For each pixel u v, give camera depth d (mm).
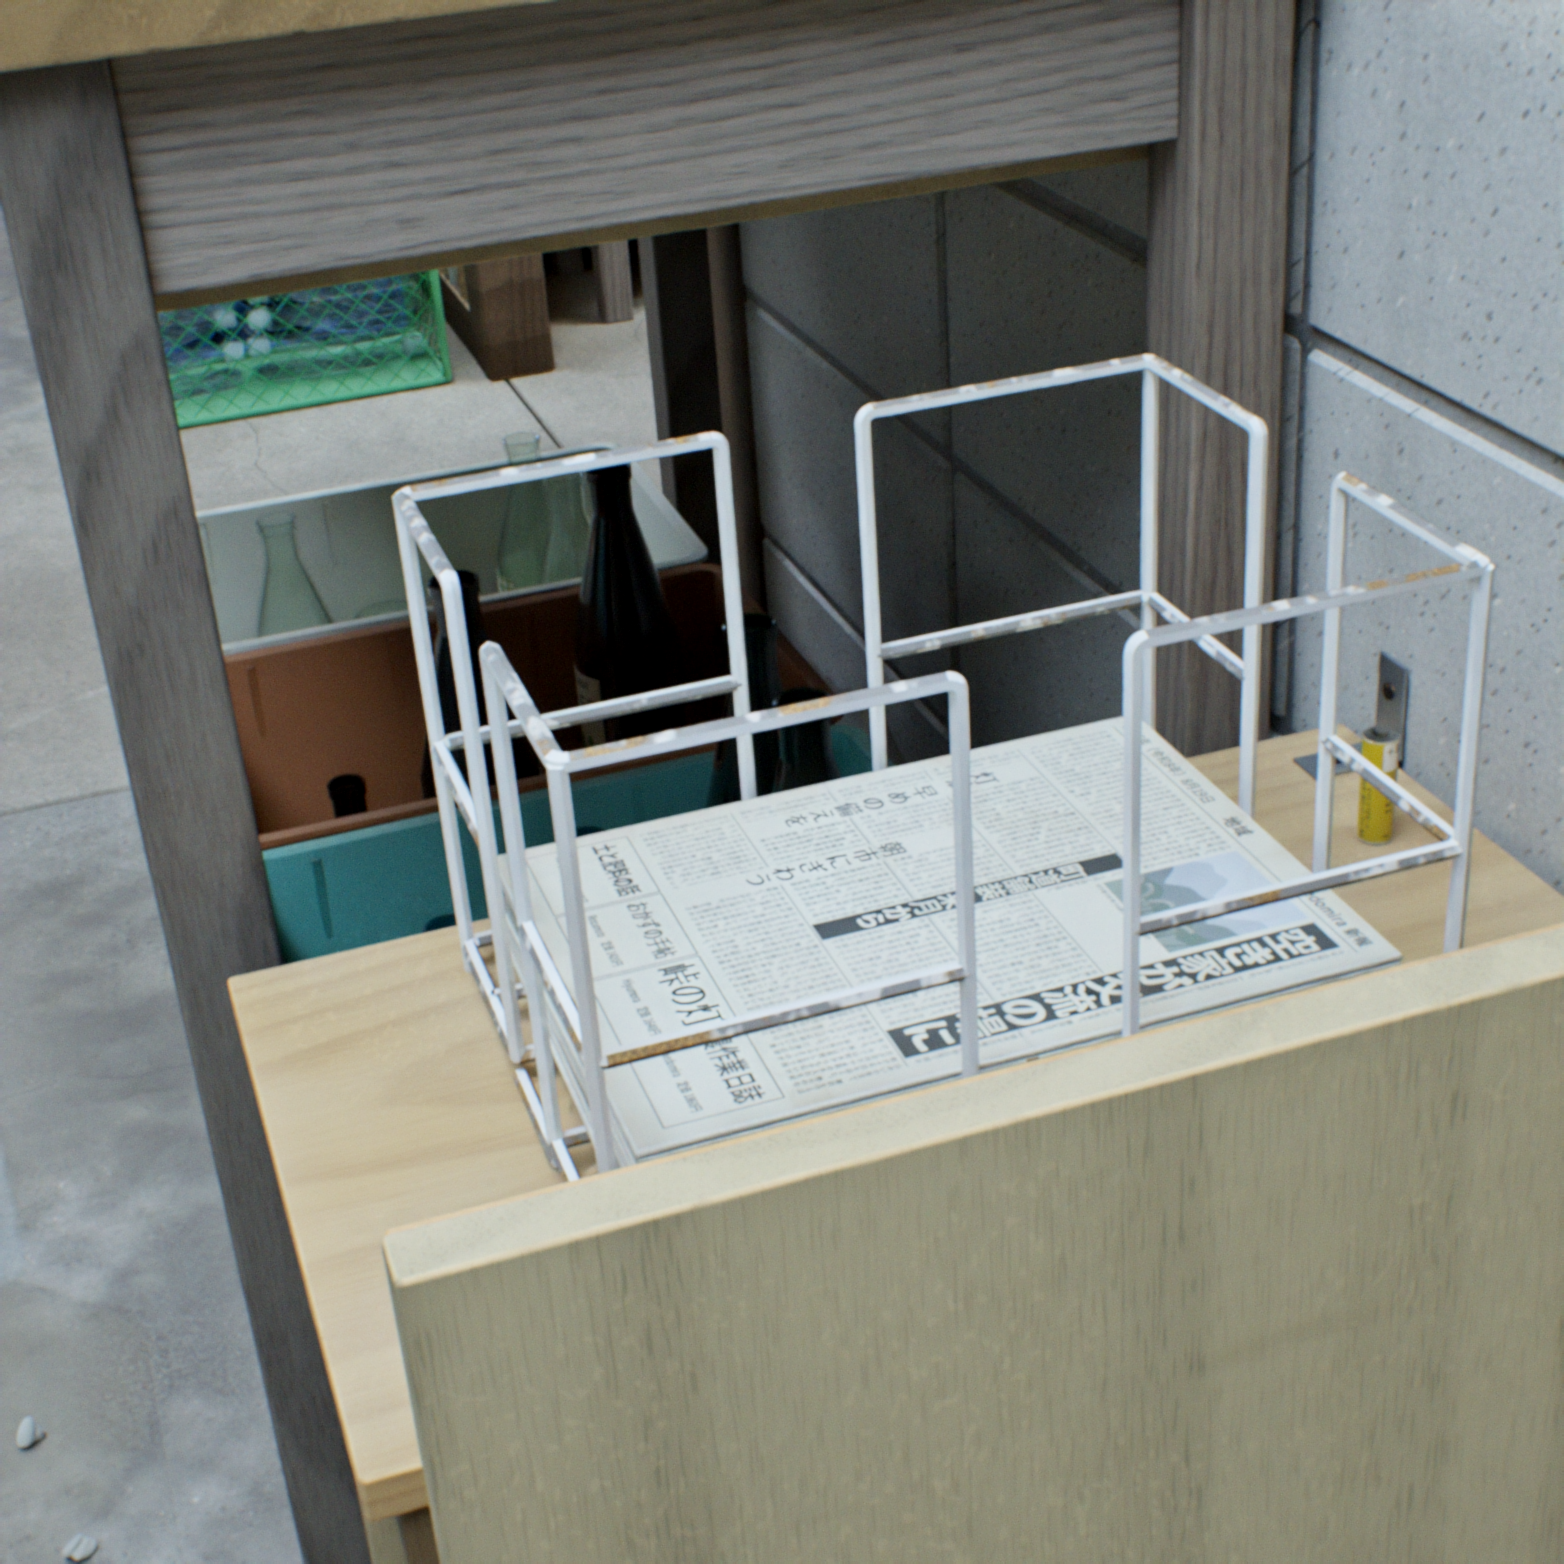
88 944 1834
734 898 871
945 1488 581
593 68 892
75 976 1794
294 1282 1071
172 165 857
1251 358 1026
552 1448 534
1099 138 972
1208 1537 621
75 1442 1352
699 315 1866
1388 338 987
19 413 2978
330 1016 920
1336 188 1000
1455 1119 583
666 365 1875
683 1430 544
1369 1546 645
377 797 1621
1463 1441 638
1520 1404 640
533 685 1625
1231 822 896
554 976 744
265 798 1595
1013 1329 565
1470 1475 646
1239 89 969
